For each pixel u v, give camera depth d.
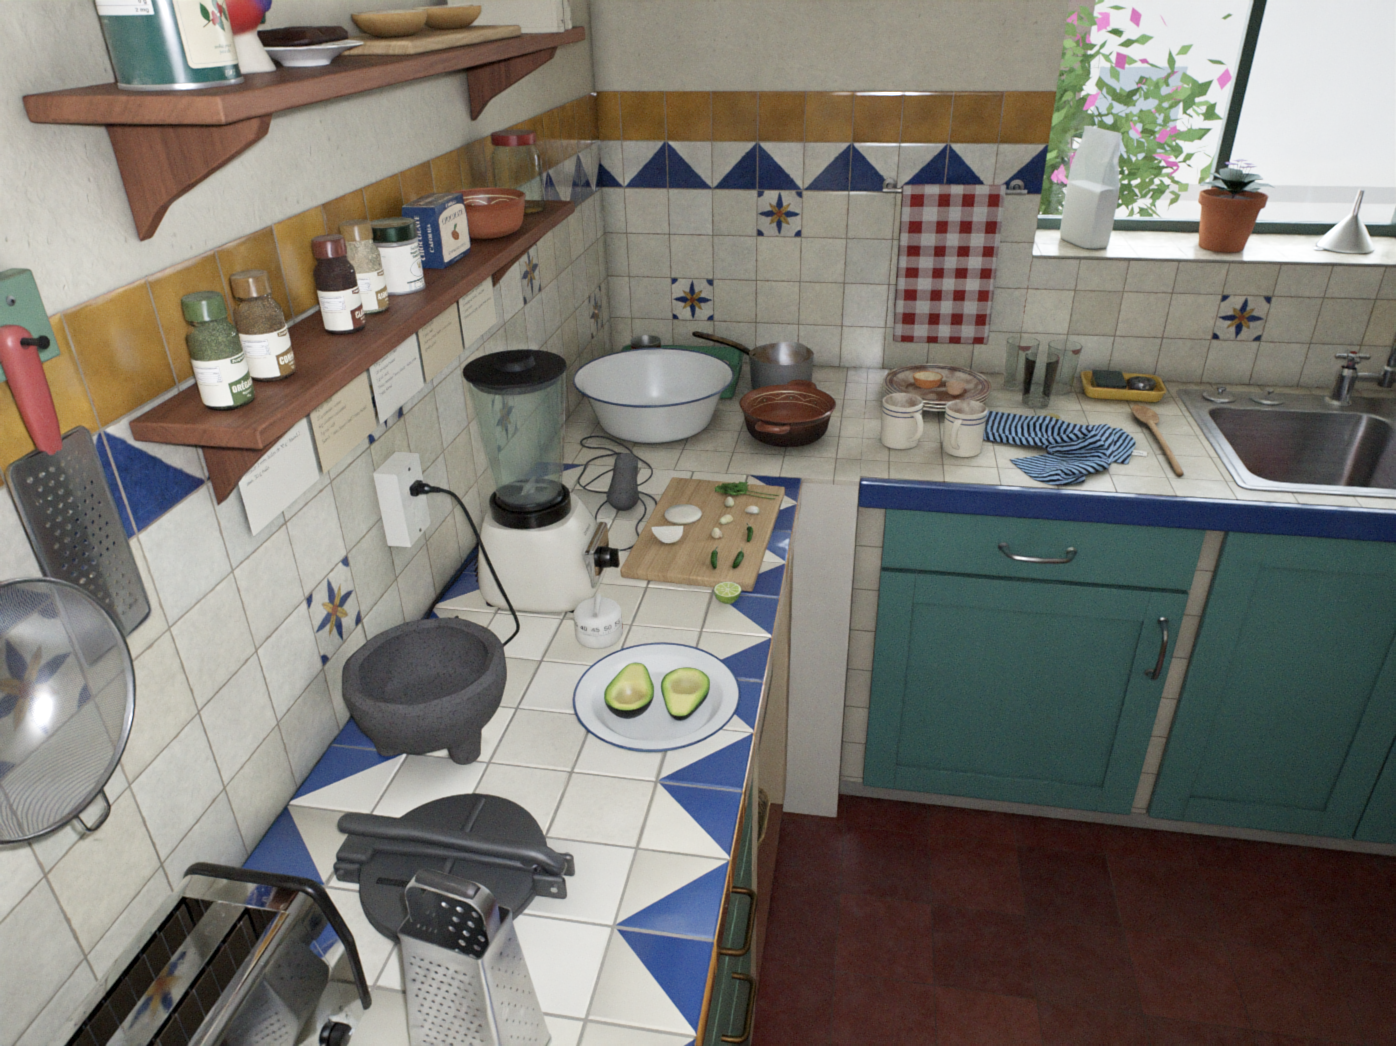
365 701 1.146
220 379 0.878
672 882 1.065
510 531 1.467
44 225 0.780
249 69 0.884
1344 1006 1.888
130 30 0.742
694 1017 0.927
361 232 1.103
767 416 2.126
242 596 1.063
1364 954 1.986
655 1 2.107
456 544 1.619
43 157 0.775
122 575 0.887
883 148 2.169
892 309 2.339
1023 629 2.013
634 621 1.494
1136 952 1.999
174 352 0.933
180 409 0.901
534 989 0.868
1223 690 2.002
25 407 0.718
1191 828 2.260
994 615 2.009
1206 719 2.033
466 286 1.276
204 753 1.018
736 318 2.416
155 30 0.743
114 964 0.782
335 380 0.979
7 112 0.741
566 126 2.027
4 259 0.747
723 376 2.123
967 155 2.147
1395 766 2.010
